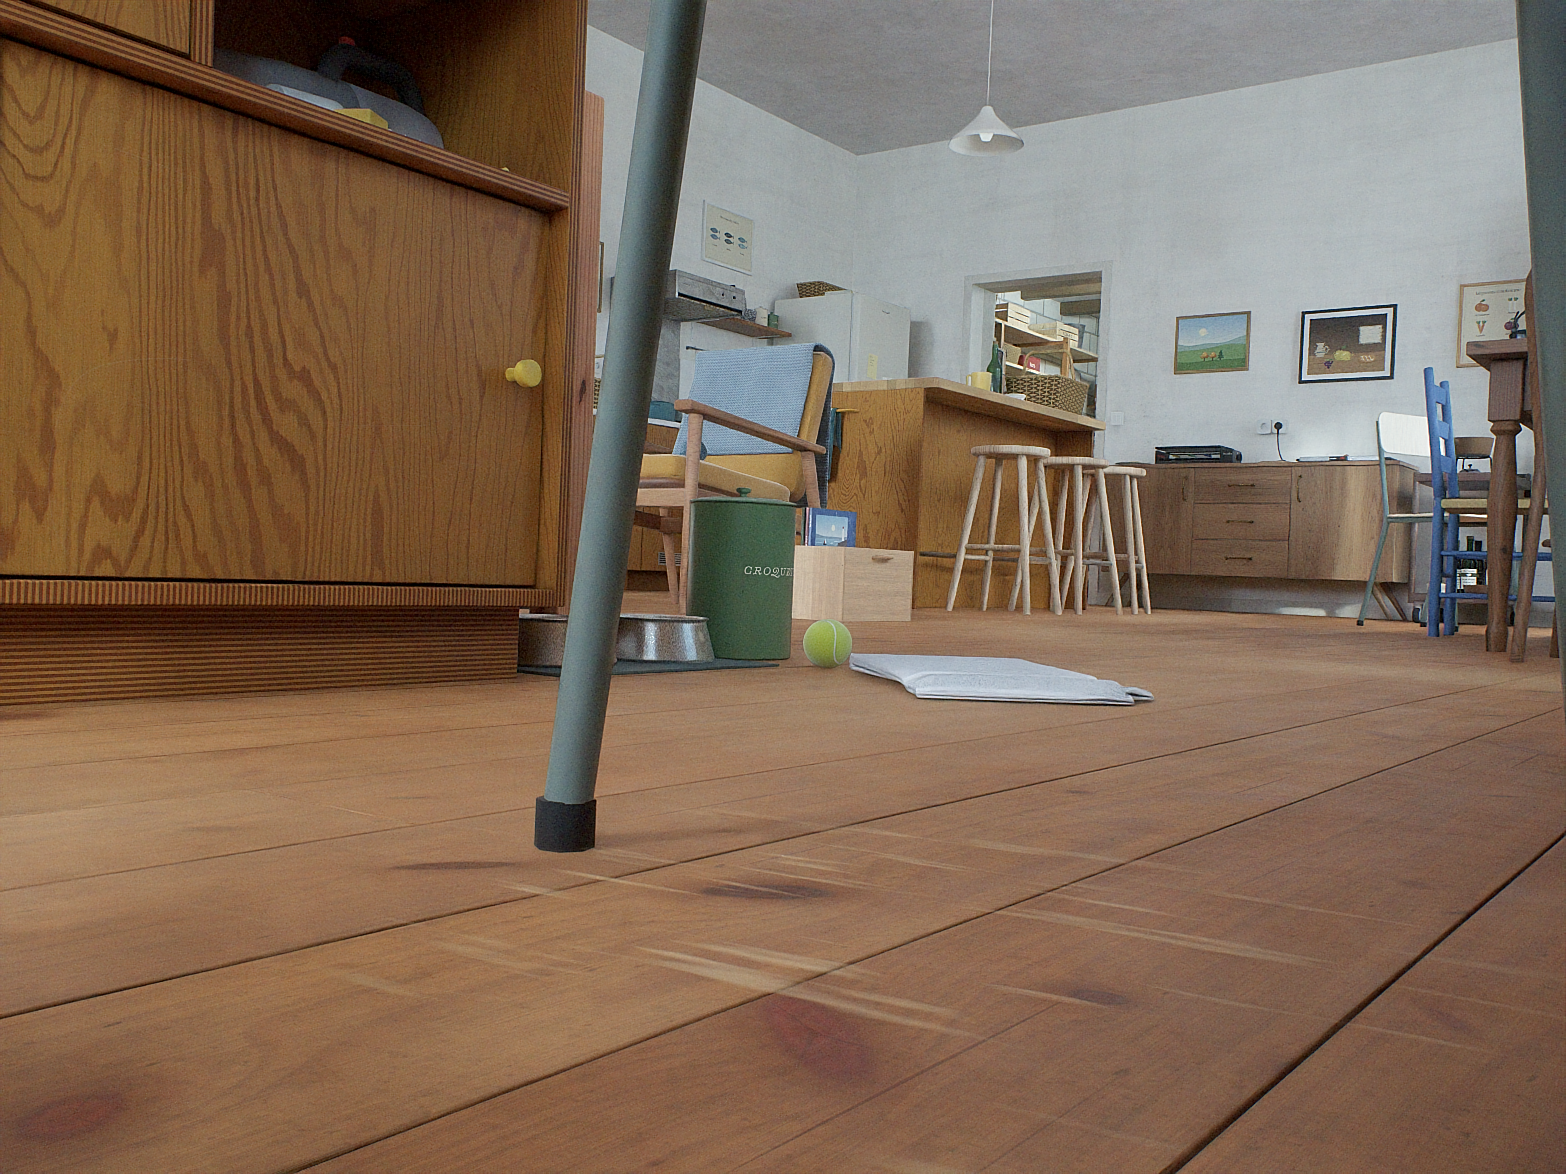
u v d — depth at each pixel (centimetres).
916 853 64.6
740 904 53.4
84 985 40.8
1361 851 69.9
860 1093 34.5
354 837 63.1
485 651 147.3
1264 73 790.5
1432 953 50.7
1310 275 789.2
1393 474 720.6
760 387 445.6
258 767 82.6
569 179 148.0
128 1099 32.6
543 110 150.5
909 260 943.8
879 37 757.2
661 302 58.1
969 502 550.0
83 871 54.9
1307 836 73.5
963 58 782.9
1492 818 82.4
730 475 402.6
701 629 183.3
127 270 112.7
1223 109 820.3
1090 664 221.4
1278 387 798.2
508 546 146.2
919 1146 31.5
